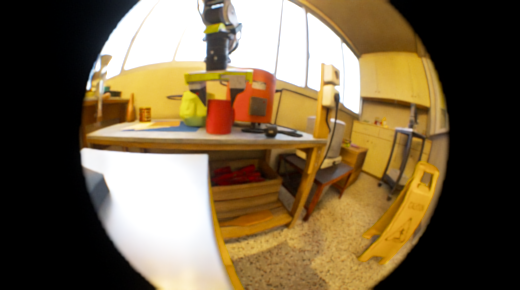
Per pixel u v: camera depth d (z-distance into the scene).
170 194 0.054
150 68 0.408
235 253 0.349
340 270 0.174
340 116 1.340
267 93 0.447
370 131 1.256
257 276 0.227
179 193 0.059
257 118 0.449
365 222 0.458
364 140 1.361
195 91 0.235
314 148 0.419
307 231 0.519
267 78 0.426
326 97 0.359
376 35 0.615
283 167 1.087
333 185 0.976
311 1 0.632
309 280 0.177
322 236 0.459
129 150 0.433
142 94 0.424
